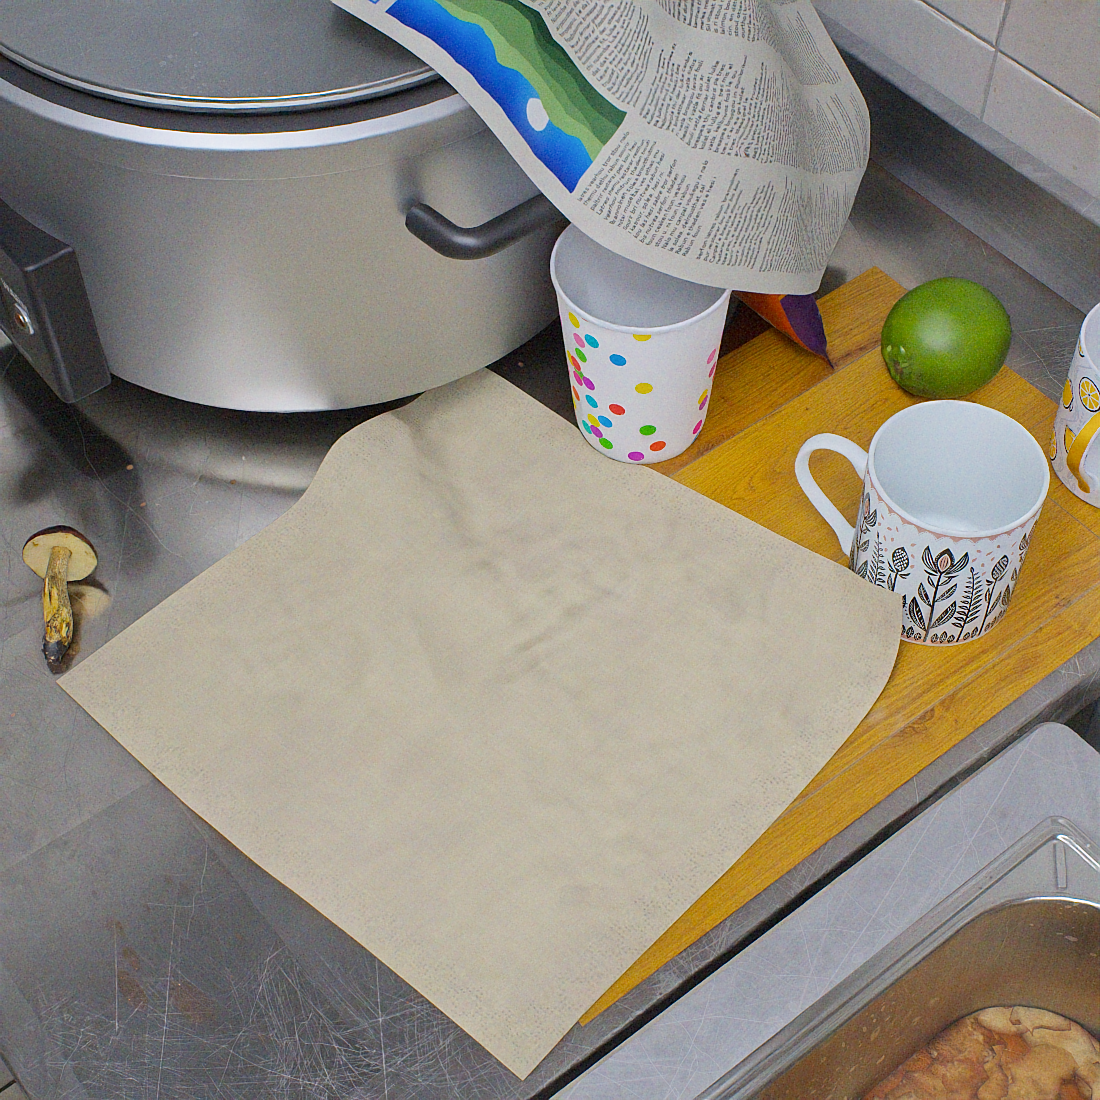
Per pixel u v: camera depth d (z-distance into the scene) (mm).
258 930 793
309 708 861
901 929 723
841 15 1093
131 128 800
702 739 848
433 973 779
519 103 821
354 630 887
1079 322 1017
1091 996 764
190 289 867
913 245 1056
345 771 839
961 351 936
